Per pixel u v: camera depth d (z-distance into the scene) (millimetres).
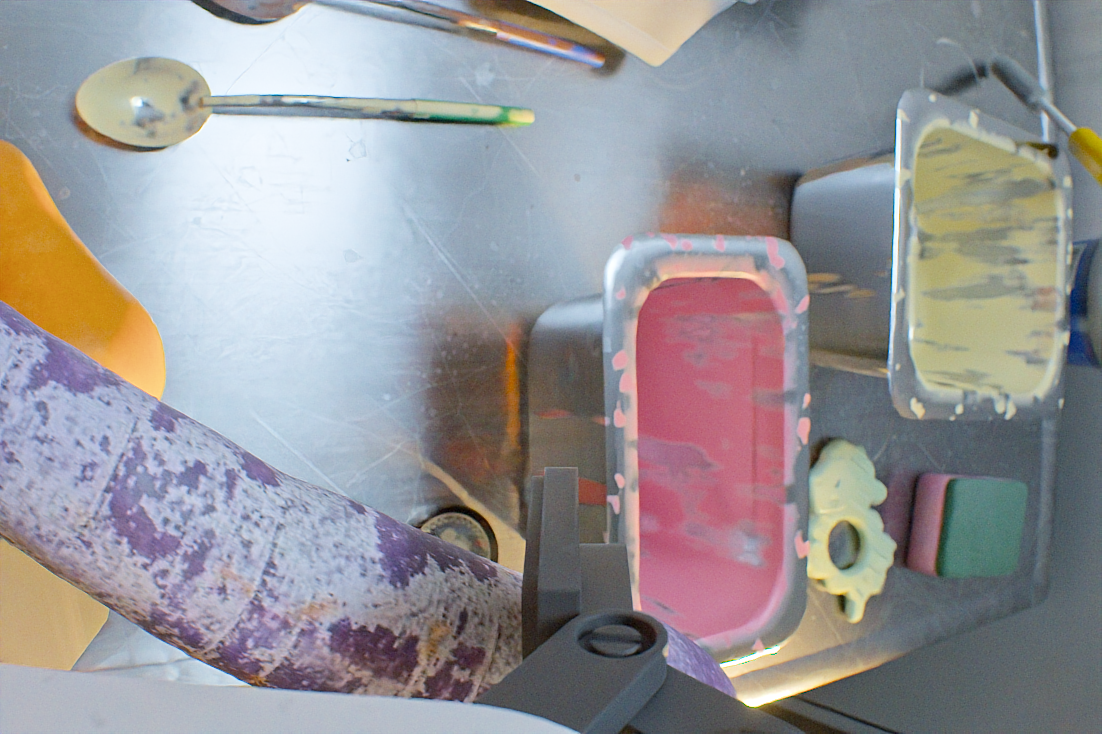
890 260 472
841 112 573
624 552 142
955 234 594
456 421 443
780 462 418
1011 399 512
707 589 438
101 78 344
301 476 405
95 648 359
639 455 486
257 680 140
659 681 109
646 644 113
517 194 455
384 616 142
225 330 385
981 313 578
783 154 547
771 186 542
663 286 421
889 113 598
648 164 495
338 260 410
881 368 495
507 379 456
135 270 364
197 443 135
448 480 442
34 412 119
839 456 568
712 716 105
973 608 670
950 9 635
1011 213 561
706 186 516
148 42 360
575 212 472
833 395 576
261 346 393
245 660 136
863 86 584
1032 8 698
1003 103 672
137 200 363
